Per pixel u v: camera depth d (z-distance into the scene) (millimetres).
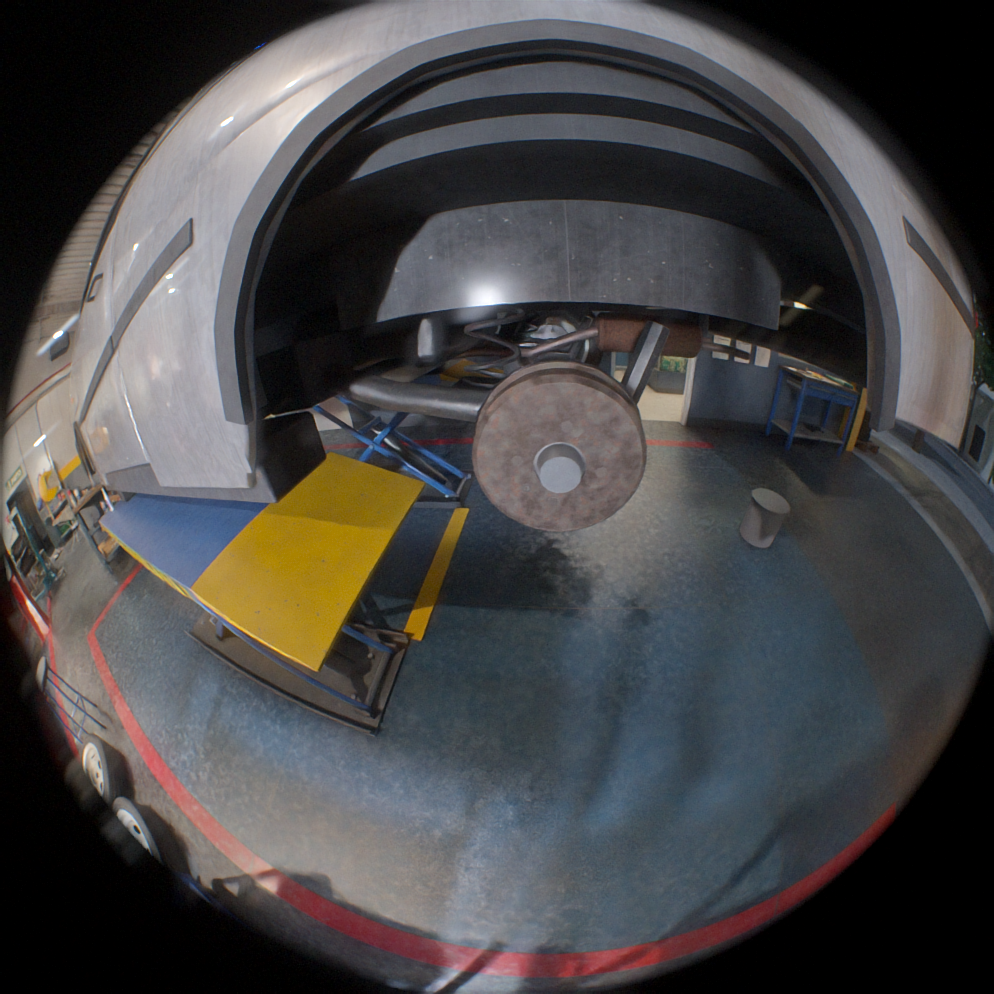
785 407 2663
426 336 588
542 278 377
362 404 3436
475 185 249
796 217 149
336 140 116
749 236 264
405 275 389
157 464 356
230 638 1069
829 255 190
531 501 377
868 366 153
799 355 614
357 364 637
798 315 556
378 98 84
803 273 276
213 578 344
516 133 146
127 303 157
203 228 134
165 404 268
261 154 97
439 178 218
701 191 195
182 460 332
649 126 118
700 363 2659
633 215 298
